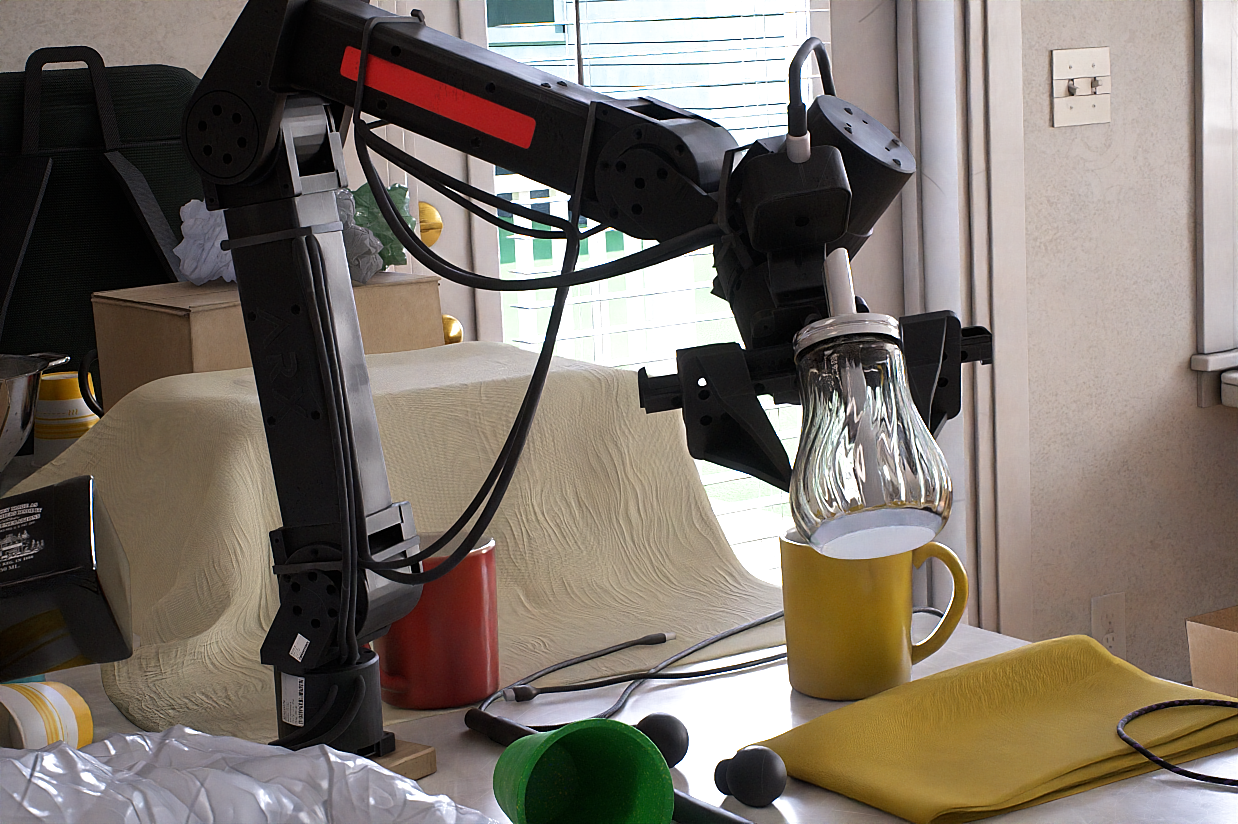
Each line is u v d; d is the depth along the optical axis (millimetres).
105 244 2591
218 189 1375
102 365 2296
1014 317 3608
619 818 1297
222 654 1706
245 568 1722
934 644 1579
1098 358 3735
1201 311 3828
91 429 2002
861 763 1391
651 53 3291
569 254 1260
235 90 1339
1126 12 3687
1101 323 3730
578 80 3215
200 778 1122
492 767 1451
